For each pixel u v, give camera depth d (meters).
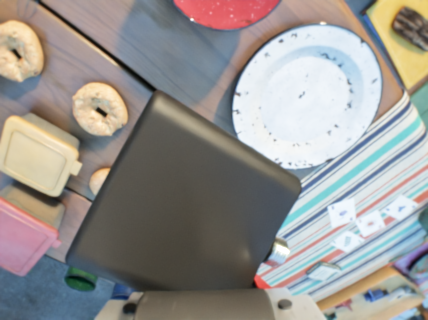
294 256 0.687
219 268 0.128
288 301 0.096
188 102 0.426
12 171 0.435
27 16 0.338
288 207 0.136
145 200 0.113
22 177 0.442
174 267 0.119
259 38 0.370
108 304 0.102
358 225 0.619
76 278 0.651
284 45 0.351
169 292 0.087
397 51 0.648
